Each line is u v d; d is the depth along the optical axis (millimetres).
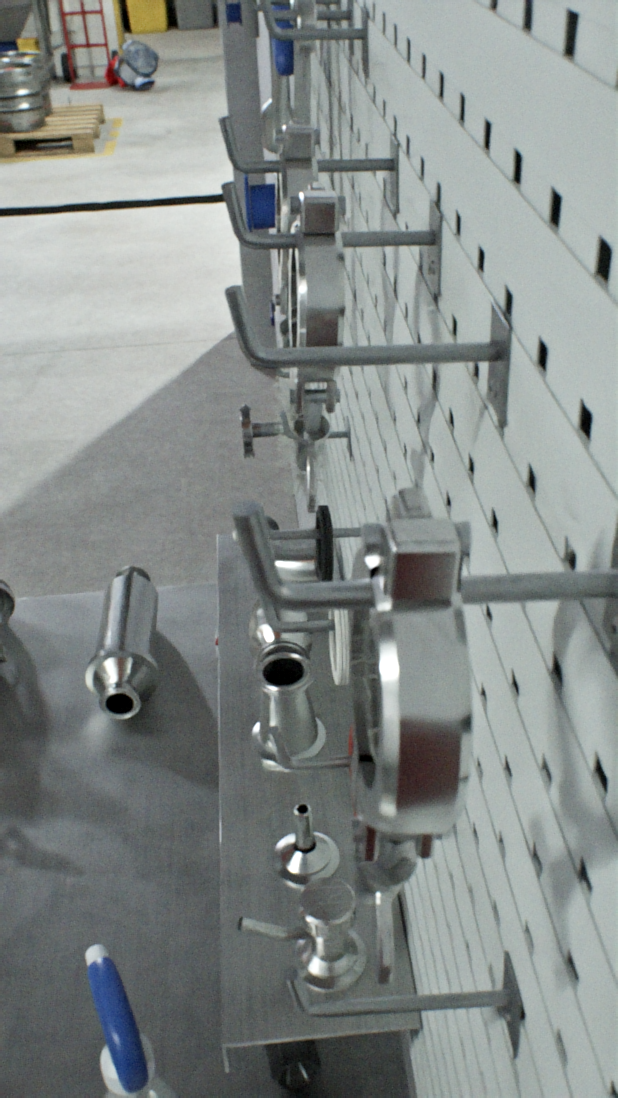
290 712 866
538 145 265
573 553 367
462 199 359
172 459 3750
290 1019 695
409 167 463
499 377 320
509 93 288
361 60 579
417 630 203
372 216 606
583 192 233
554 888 310
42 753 1290
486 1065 455
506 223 302
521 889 355
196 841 1165
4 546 3333
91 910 1097
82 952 1057
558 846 301
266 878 788
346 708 936
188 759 1269
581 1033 294
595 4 217
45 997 1018
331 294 391
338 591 214
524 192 283
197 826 1183
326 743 901
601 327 228
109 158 7361
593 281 231
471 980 476
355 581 217
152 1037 979
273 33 567
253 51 3734
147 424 3986
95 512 3477
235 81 3782
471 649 412
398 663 200
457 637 203
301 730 877
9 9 9607
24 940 1072
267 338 4323
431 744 201
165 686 1381
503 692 357
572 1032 304
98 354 4555
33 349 4633
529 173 277
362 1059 952
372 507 737
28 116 7484
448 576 201
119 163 7236
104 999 747
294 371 429
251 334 309
